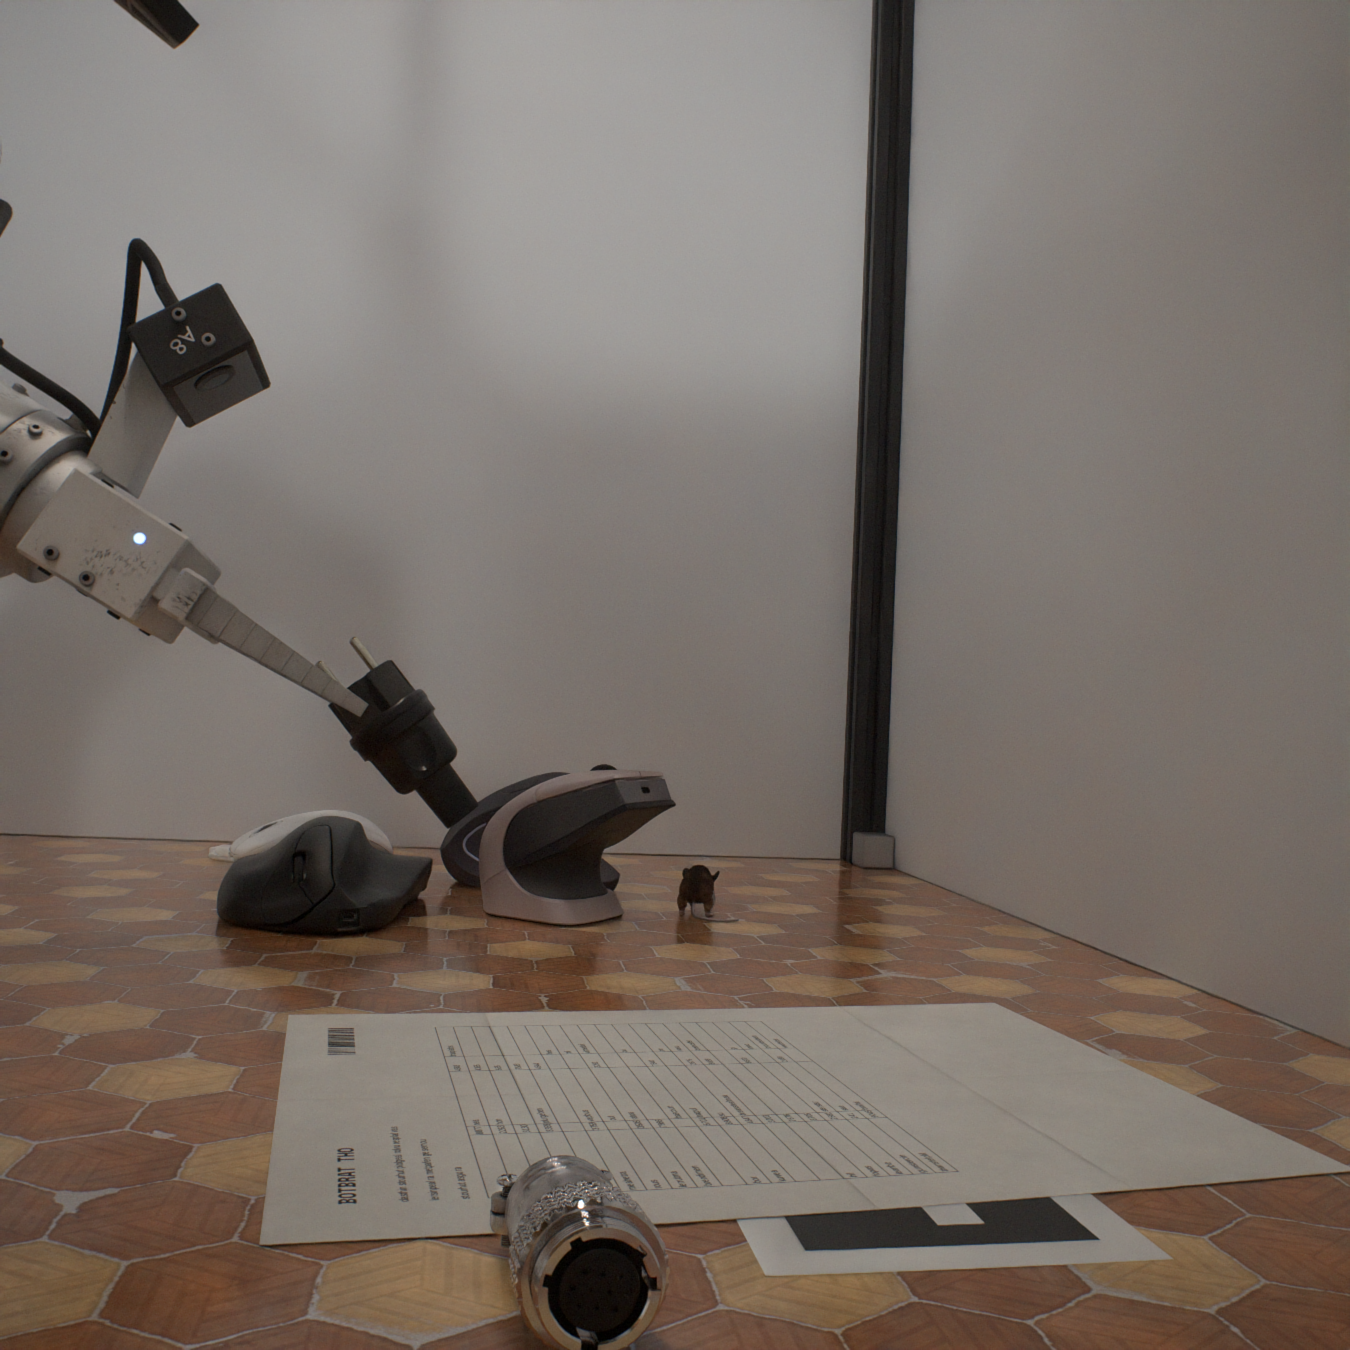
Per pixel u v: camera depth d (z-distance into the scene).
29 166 1.000
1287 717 0.549
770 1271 0.280
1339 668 0.517
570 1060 0.440
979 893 0.870
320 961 0.584
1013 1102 0.412
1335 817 0.514
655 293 1.079
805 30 1.106
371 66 1.045
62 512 0.530
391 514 1.040
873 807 1.070
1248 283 0.591
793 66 1.103
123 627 1.005
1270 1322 0.262
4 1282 0.254
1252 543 0.581
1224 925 0.587
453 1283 0.267
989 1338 0.252
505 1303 0.259
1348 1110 0.416
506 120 1.062
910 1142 0.369
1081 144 0.768
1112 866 0.693
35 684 0.993
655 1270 0.235
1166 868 0.639
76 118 1.007
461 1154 0.343
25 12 1.002
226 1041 0.443
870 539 1.074
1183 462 0.642
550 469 1.062
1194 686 0.623
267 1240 0.282
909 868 1.009
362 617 1.035
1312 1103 0.423
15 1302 0.246
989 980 0.610
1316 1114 0.410
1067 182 0.786
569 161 1.070
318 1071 0.412
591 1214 0.239
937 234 1.014
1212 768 0.604
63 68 1.006
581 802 0.707
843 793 1.092
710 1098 0.404
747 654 1.085
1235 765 0.585
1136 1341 0.253
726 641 1.083
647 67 1.083
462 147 1.056
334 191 1.038
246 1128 0.356
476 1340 0.243
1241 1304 0.270
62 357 1.002
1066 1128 0.387
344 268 1.038
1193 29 0.646
